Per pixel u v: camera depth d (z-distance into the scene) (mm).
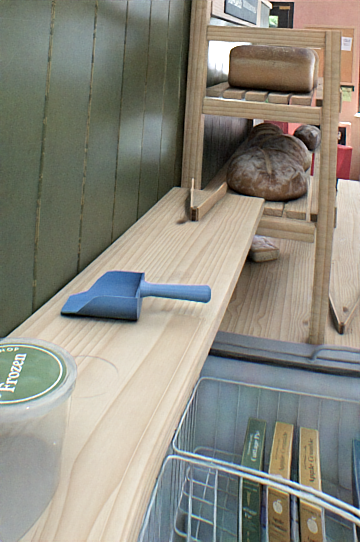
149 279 729
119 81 852
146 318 622
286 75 1306
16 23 560
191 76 1265
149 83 1002
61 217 682
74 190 714
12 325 574
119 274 666
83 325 596
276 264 1627
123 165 890
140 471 380
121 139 874
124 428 424
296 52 1310
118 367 516
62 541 338
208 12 1277
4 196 554
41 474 375
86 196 753
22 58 574
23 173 588
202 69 1259
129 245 848
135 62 920
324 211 1171
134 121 931
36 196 618
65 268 699
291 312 1323
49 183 647
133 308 596
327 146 1177
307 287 1473
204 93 1276
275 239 1842
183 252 831
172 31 1138
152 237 888
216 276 750
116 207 868
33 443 401
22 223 591
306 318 1293
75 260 727
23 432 411
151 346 561
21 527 345
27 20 580
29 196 603
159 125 1079
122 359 532
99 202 799
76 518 348
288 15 5795
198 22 1267
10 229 568
